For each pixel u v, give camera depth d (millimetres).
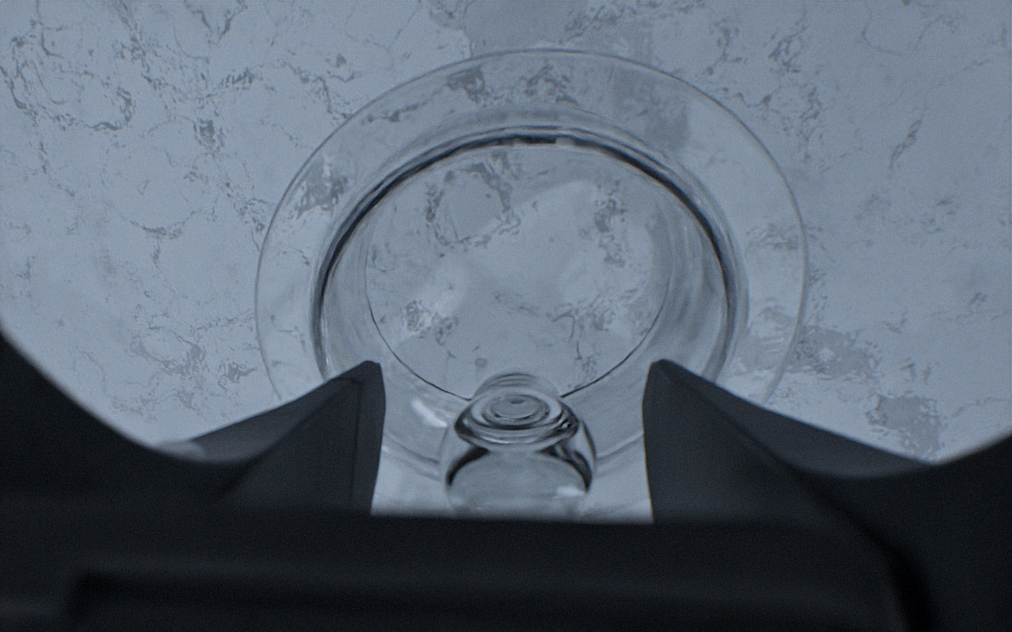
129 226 285
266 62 248
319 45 242
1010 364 231
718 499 101
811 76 213
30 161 284
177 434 320
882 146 216
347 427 126
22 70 270
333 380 132
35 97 273
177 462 70
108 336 308
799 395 250
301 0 238
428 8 230
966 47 202
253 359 296
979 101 206
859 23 206
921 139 213
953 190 216
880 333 236
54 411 52
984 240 219
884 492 62
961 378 236
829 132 218
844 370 243
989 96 205
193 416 314
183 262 286
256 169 264
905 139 214
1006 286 223
